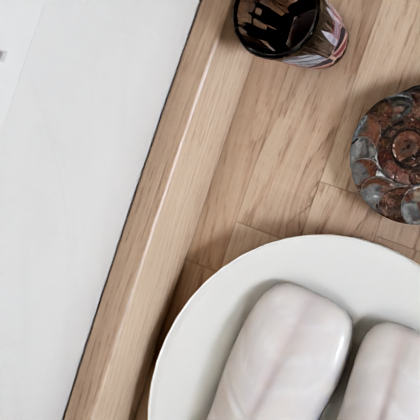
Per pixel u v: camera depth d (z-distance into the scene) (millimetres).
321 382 566
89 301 578
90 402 582
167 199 581
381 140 575
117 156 560
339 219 593
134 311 587
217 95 593
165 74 575
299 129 605
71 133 518
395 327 558
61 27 486
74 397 585
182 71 579
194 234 620
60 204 528
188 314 597
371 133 577
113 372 586
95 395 581
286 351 568
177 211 594
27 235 512
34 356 548
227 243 613
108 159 553
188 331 598
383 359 553
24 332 534
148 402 621
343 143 596
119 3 519
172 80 583
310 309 570
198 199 611
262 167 610
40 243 523
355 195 591
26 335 536
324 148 599
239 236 611
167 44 568
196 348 598
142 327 600
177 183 585
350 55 599
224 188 616
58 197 525
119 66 536
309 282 582
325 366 566
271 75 613
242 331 581
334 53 585
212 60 577
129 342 592
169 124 579
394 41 591
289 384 565
